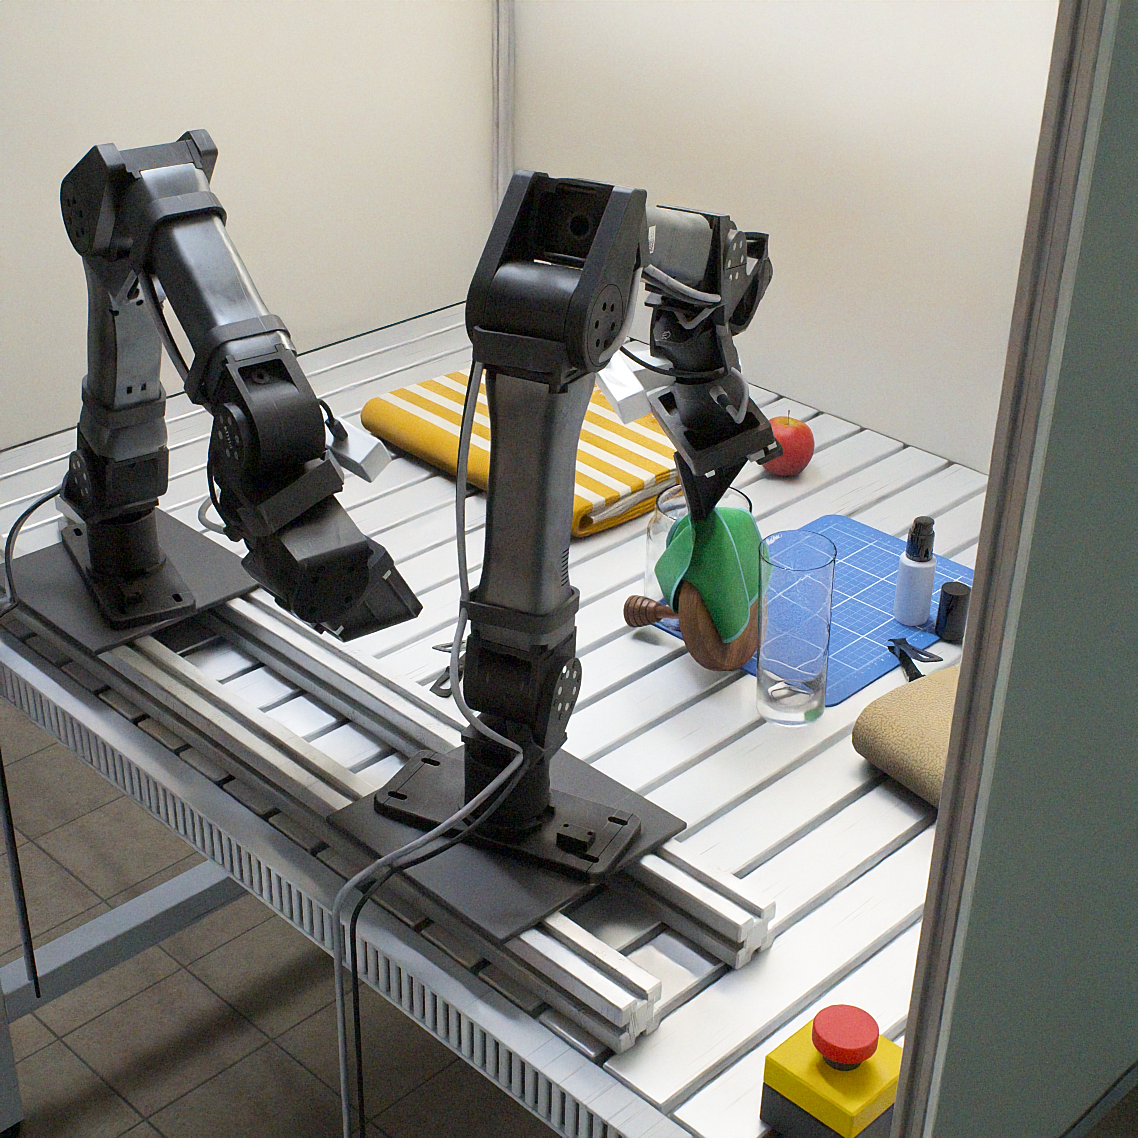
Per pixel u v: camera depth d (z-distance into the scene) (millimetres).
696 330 1390
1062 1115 1108
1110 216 730
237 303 1260
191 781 1430
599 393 2045
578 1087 1152
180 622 1637
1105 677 902
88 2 1825
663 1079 1155
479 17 2202
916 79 1835
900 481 1920
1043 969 991
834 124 1927
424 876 1256
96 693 1542
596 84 2156
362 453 1297
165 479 1545
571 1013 1195
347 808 1322
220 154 2005
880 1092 1078
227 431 1230
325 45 2053
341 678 1490
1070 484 793
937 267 1894
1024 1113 1056
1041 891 946
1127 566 872
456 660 1221
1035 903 946
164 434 1515
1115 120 704
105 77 1869
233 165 2023
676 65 2057
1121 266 752
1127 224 743
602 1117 1131
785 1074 1092
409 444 1924
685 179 2105
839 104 1913
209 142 1315
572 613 1249
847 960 1258
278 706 1534
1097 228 725
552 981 1209
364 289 2229
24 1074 2342
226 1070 2356
